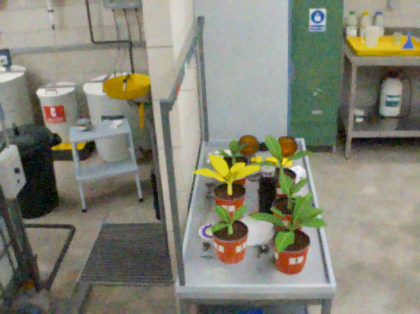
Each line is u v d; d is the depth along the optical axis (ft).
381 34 12.782
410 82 13.072
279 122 8.753
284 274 5.626
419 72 13.604
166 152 4.643
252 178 7.646
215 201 6.635
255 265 5.806
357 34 13.222
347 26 12.832
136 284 9.056
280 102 8.575
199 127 8.715
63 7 13.610
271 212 6.430
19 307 7.627
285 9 7.819
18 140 10.537
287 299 5.442
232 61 8.305
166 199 6.881
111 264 9.613
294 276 5.583
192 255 6.048
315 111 12.708
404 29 13.024
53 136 11.230
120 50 14.082
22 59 14.444
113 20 13.683
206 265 5.862
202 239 6.329
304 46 11.941
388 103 13.169
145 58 14.135
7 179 7.444
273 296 5.380
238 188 6.754
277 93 8.503
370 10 12.937
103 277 9.276
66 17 13.741
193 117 7.831
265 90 8.496
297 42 11.910
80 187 11.400
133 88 8.603
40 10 13.697
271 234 6.313
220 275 5.685
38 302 7.594
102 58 14.238
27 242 8.382
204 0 7.864
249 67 8.329
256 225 6.482
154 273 9.347
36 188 10.936
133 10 13.506
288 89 8.458
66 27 13.880
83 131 11.768
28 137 10.660
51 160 11.256
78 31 13.910
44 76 14.647
